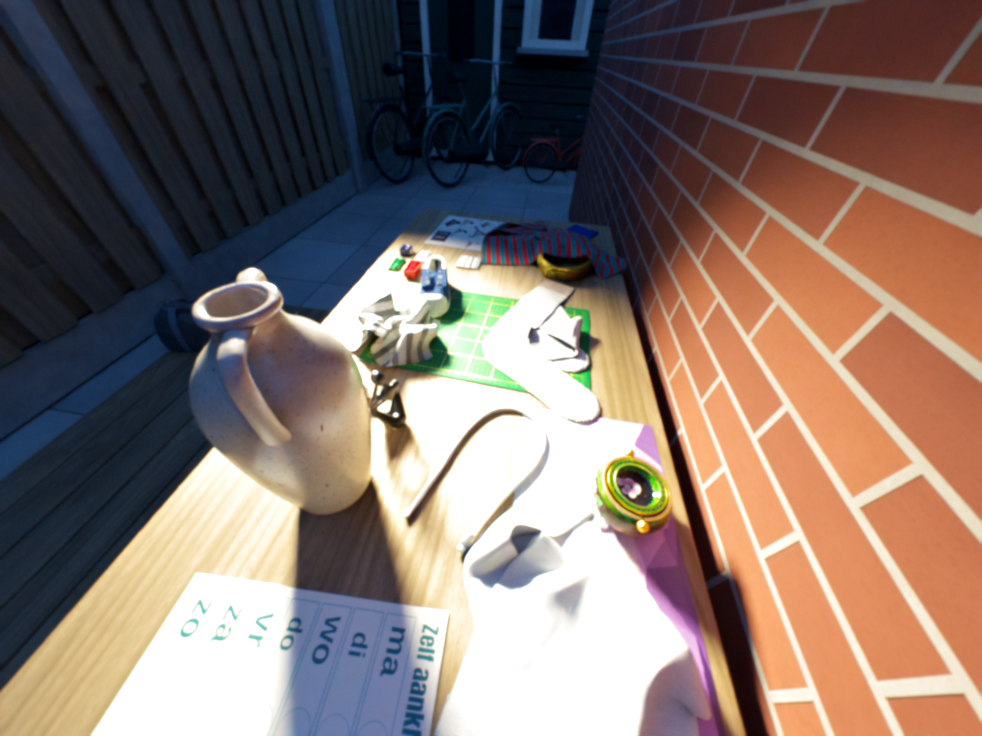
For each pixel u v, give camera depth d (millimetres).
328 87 2917
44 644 339
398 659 340
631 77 1359
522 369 648
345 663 336
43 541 1043
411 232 1114
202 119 1879
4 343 1261
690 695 308
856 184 318
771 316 404
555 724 300
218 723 303
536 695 318
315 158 2826
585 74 3861
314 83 2741
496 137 4421
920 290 254
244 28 2073
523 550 420
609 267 956
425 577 395
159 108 1685
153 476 1210
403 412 541
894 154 287
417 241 1065
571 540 429
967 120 239
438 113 3315
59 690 316
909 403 251
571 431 552
